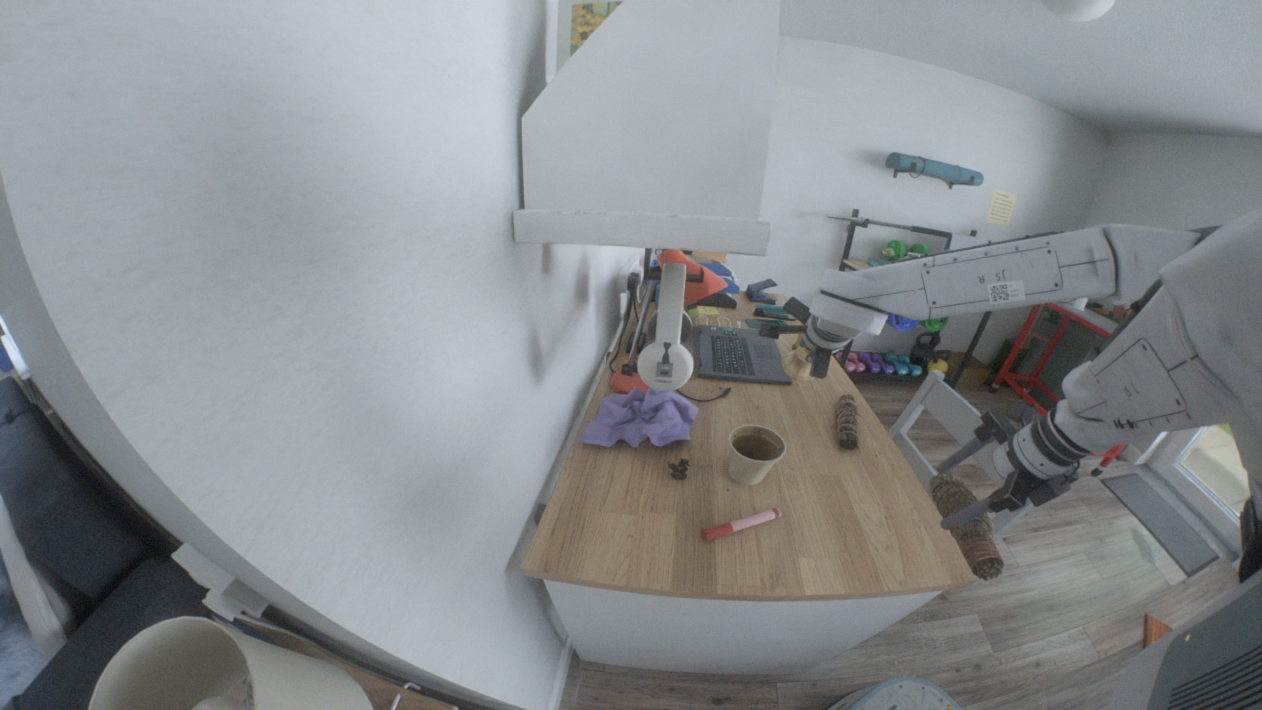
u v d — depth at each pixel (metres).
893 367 2.042
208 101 0.073
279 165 0.115
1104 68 0.727
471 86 0.242
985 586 0.837
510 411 0.415
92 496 0.279
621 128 0.320
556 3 0.343
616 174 0.344
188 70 0.060
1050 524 1.005
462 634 0.287
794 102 1.717
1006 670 0.547
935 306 0.303
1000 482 0.471
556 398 0.595
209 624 0.146
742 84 0.282
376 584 0.186
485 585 0.348
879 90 1.593
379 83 0.156
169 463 0.078
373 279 0.191
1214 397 0.053
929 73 1.474
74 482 0.240
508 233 0.363
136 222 0.062
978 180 1.587
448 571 0.277
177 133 0.067
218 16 0.059
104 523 0.258
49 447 0.258
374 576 0.186
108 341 0.058
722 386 0.845
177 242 0.079
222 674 0.156
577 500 0.521
